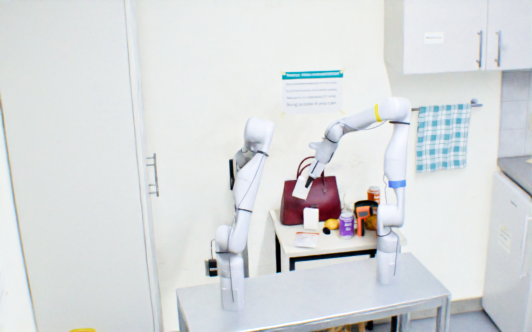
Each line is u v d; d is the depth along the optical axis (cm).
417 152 386.5
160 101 366.4
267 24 362.0
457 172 401.8
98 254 298.4
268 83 371.4
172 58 360.6
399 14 344.3
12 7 263.4
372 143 389.3
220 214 389.6
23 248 293.1
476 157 400.7
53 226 292.0
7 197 276.6
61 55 271.7
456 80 385.0
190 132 373.5
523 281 371.4
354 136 386.7
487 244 419.2
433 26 341.7
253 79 369.7
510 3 343.4
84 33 270.4
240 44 363.3
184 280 398.6
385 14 365.8
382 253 312.6
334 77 375.1
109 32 271.7
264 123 295.8
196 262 396.3
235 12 358.0
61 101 277.0
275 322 291.7
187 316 297.4
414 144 392.9
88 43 271.8
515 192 375.8
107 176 288.8
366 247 351.1
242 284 299.7
